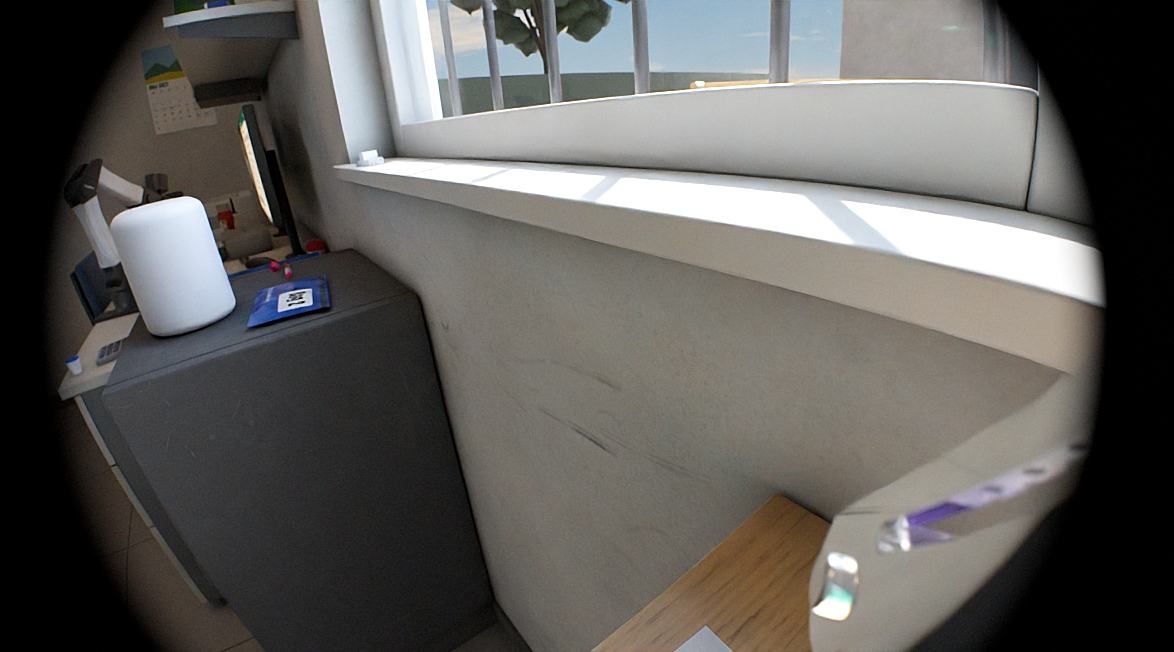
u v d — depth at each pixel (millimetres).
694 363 281
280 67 1260
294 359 628
